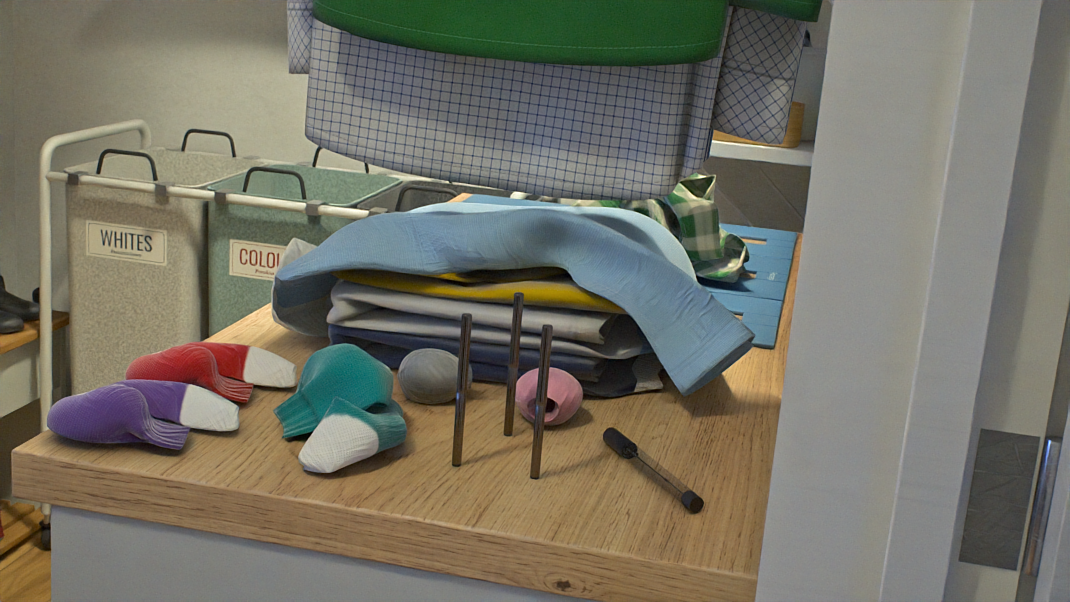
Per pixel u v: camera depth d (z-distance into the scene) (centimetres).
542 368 99.1
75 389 276.0
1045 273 70.0
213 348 117.1
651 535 93.2
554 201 282.1
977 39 67.1
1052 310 70.3
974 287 69.7
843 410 73.9
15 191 317.7
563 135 123.4
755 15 119.0
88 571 100.2
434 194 286.0
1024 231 69.7
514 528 92.5
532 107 124.4
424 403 115.5
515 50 115.8
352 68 125.2
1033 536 72.6
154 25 301.1
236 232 259.5
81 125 310.3
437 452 105.0
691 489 101.9
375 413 106.8
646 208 168.7
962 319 70.2
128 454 99.7
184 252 263.3
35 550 282.2
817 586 76.4
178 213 261.3
